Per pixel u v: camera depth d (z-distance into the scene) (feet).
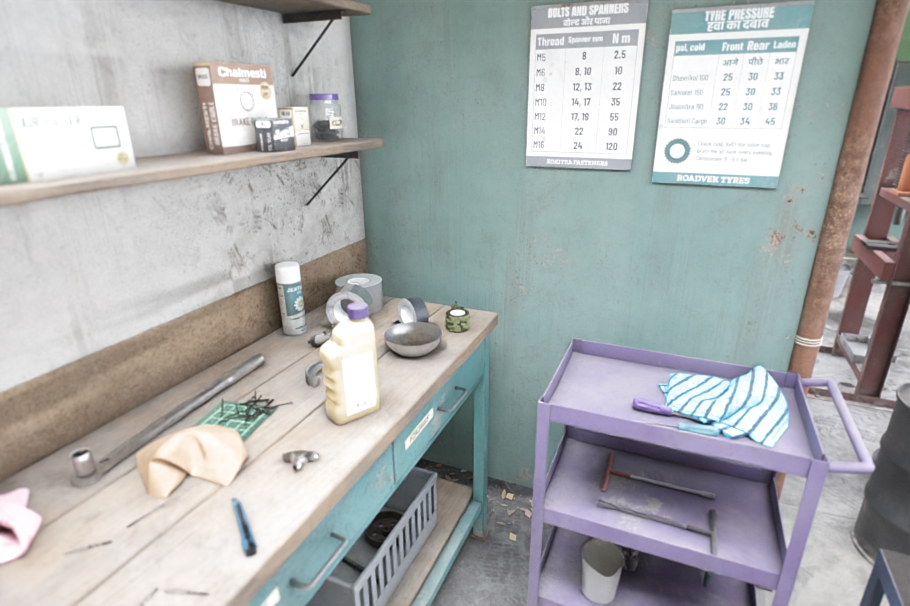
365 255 6.336
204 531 2.683
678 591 5.143
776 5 4.041
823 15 3.977
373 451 3.341
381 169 5.887
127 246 3.596
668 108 4.558
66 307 3.286
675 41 4.376
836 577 5.687
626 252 5.134
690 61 4.381
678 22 4.324
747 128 4.380
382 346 4.665
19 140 2.458
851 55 3.990
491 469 6.694
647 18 4.425
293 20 4.568
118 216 3.510
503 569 5.819
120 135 2.904
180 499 2.899
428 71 5.309
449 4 5.014
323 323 5.154
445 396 4.534
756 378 4.425
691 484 5.043
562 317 5.623
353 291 4.866
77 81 3.170
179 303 4.036
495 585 5.629
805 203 4.420
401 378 4.130
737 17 4.161
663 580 5.261
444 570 5.180
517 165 5.270
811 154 4.292
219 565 2.486
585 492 4.953
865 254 9.029
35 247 3.084
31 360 3.145
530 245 5.496
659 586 5.197
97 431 3.502
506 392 6.218
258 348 4.648
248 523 2.695
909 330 11.599
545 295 5.616
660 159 4.715
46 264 3.149
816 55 4.071
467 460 6.800
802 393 4.320
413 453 4.081
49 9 2.987
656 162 4.736
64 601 2.314
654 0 4.364
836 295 13.458
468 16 4.982
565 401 4.504
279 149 3.831
